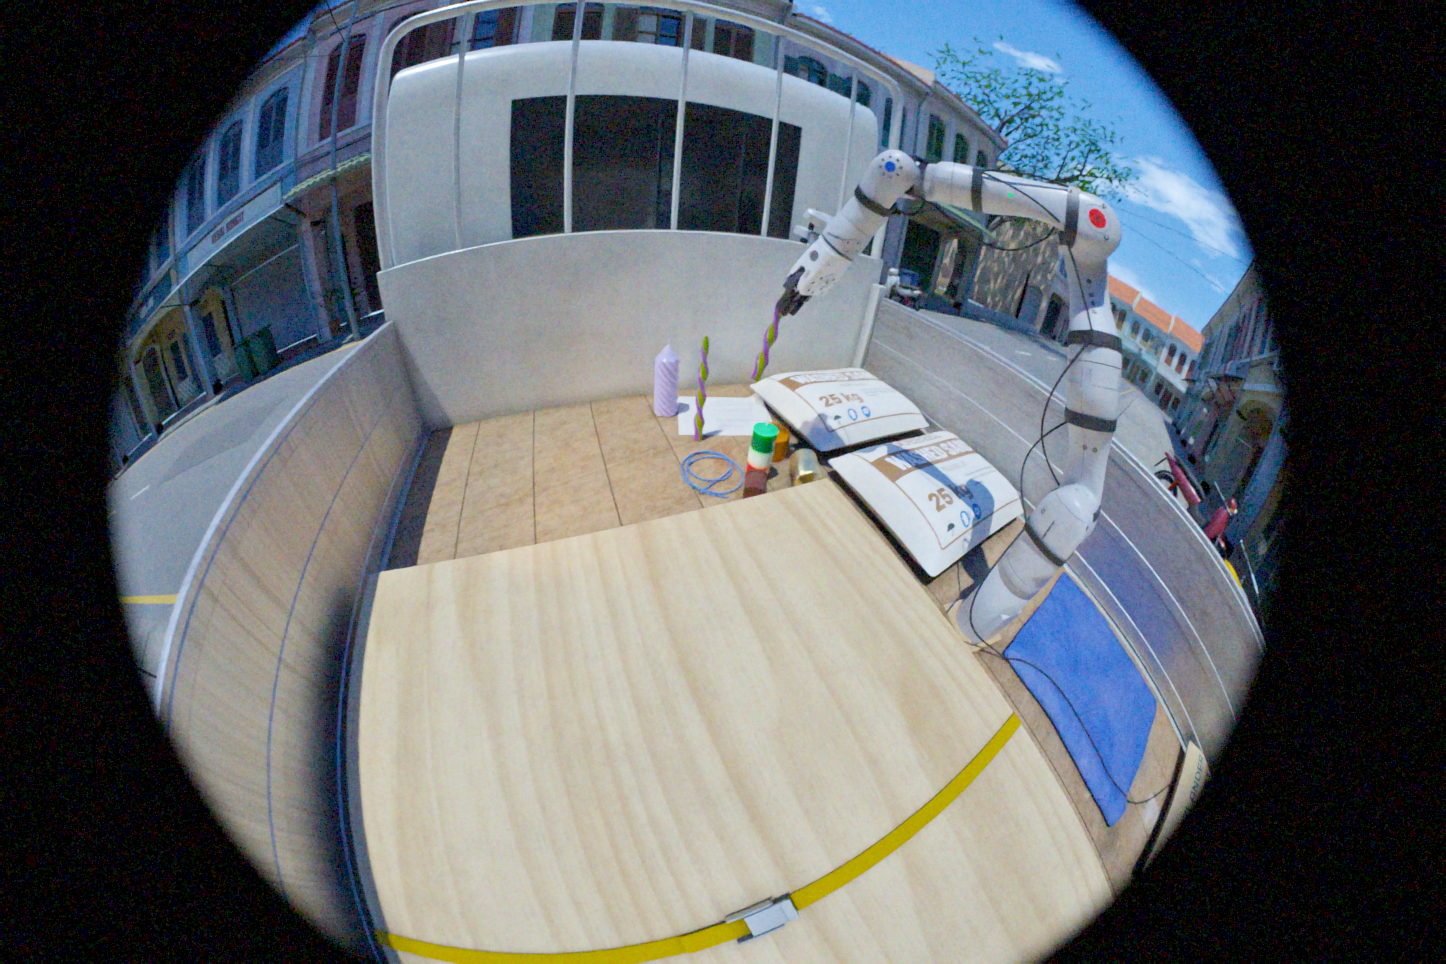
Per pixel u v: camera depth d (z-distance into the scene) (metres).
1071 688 0.371
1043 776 0.223
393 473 0.666
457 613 0.425
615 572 0.520
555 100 0.577
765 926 0.152
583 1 0.335
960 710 0.344
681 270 0.929
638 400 1.097
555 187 0.745
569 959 0.104
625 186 0.812
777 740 0.341
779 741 0.340
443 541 0.613
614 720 0.351
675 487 0.799
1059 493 0.336
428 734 0.282
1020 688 0.410
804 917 0.163
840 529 0.617
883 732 0.339
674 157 0.797
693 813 0.271
